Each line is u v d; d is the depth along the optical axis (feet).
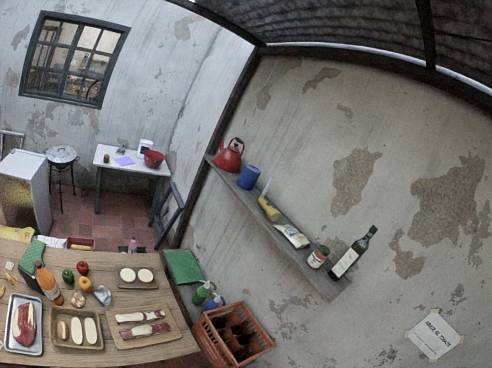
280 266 3.268
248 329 3.448
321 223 2.831
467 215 1.134
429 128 1.668
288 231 2.710
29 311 0.928
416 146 1.830
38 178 3.184
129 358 1.569
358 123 2.539
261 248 3.677
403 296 1.584
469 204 1.131
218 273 4.615
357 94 2.557
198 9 2.979
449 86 1.226
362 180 2.427
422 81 1.618
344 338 2.001
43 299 1.350
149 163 6.941
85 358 1.092
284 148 3.593
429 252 1.484
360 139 2.503
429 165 1.668
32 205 2.880
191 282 4.690
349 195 2.553
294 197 3.289
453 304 0.935
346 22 1.975
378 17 1.427
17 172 2.400
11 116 3.168
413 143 1.866
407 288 1.580
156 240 7.219
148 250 6.540
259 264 3.648
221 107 5.519
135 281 2.985
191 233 5.914
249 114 4.497
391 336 1.458
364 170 2.419
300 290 2.858
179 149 7.547
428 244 1.524
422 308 1.289
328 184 2.840
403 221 1.877
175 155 7.808
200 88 6.991
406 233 1.810
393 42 1.712
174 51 6.521
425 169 1.713
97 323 1.738
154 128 7.928
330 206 2.762
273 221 2.943
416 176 1.811
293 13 2.432
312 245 2.796
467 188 1.181
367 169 2.385
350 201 2.528
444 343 0.752
